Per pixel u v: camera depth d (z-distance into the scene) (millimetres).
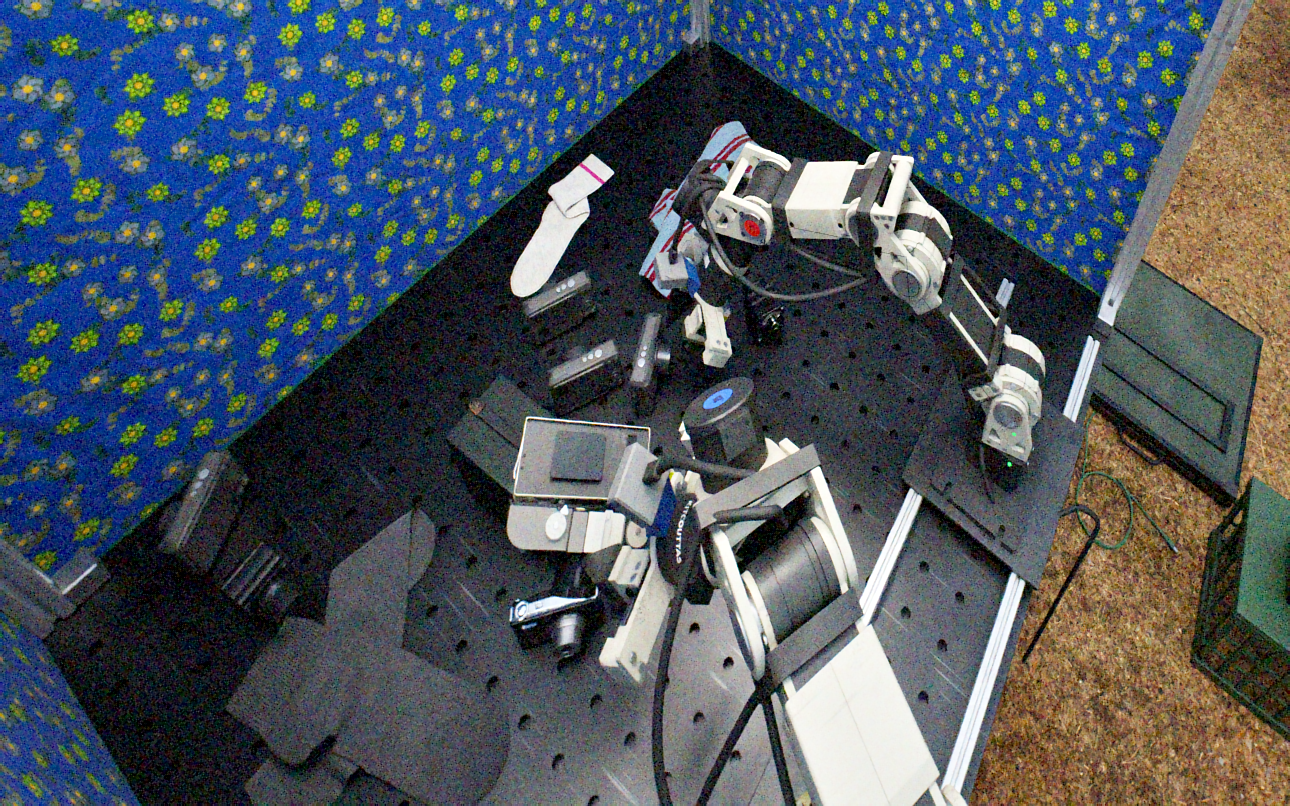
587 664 785
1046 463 971
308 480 861
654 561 555
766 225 826
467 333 1004
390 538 820
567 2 1125
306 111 825
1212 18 899
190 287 776
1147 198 1028
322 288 914
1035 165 1151
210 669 739
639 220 1164
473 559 839
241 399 867
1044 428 993
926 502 944
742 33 1405
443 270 1060
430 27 929
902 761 417
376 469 878
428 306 1021
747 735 765
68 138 646
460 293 1040
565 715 755
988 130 1173
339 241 914
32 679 653
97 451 748
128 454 776
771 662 436
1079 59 1026
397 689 745
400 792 700
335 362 953
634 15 1276
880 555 876
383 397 933
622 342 1027
